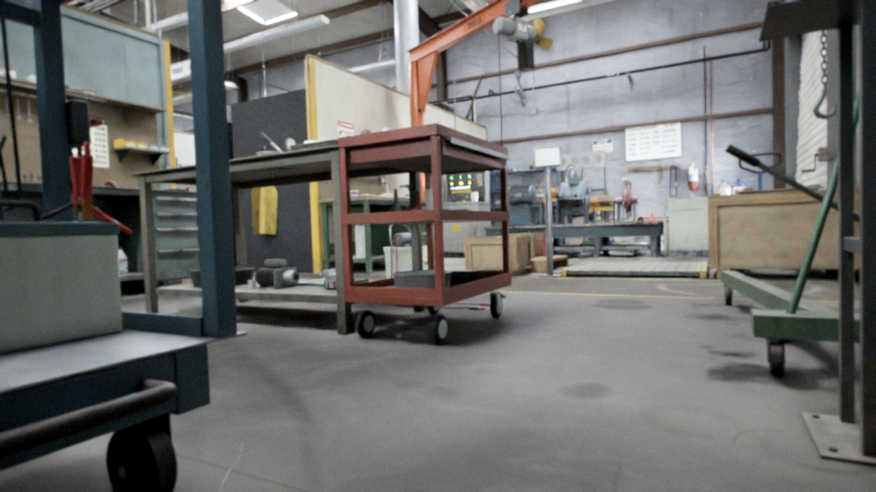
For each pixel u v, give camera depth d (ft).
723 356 5.868
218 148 2.834
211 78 2.799
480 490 3.044
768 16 3.506
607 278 14.792
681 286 12.394
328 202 19.935
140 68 16.790
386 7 34.127
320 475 3.301
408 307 10.462
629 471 3.216
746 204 13.258
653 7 29.683
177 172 9.601
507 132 34.274
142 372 2.442
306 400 4.804
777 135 26.470
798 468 3.182
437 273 6.727
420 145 6.877
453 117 30.613
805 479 3.045
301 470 3.380
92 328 2.962
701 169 28.908
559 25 32.303
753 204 13.184
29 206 2.917
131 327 3.179
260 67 43.076
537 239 19.803
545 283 14.046
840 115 3.719
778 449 3.453
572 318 8.598
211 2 2.805
